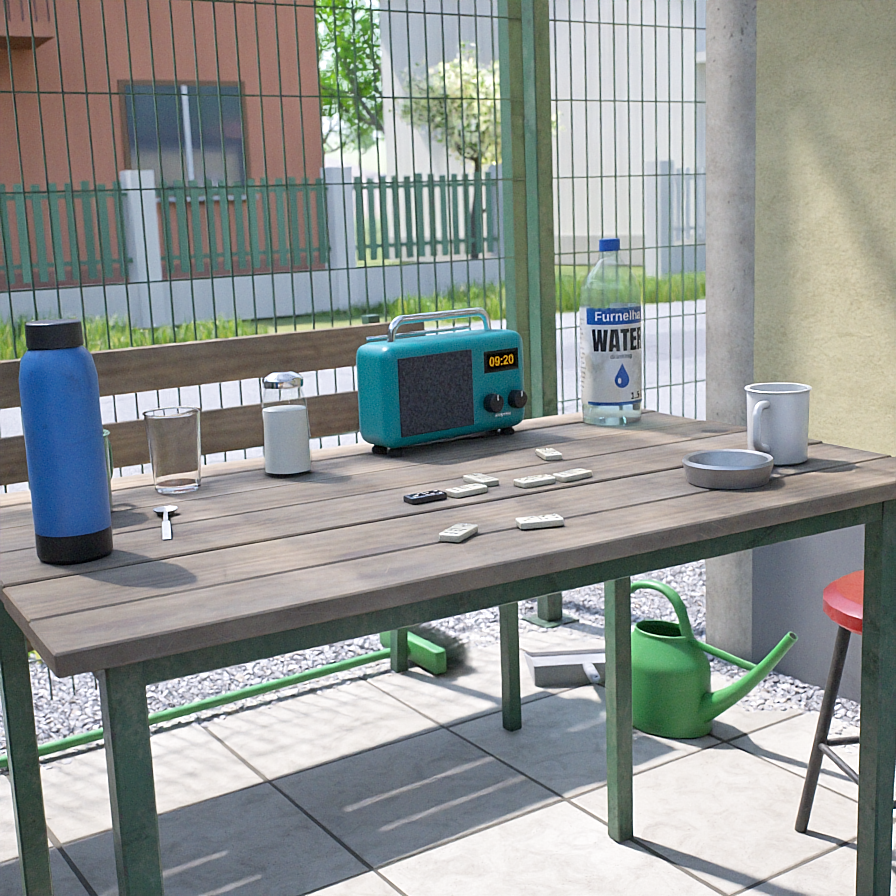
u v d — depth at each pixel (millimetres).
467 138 15797
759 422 1531
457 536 1266
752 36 2657
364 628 1187
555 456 1653
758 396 1561
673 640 2513
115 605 1118
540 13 2959
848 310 2544
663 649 2516
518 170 3239
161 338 10903
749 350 2786
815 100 2542
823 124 2534
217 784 2406
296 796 2340
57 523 1233
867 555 1560
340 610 1116
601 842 2128
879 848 1615
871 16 2404
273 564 1221
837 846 2088
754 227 2725
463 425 1773
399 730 2619
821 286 2593
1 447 2327
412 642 2969
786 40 2583
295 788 2372
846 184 2506
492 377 1799
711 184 2815
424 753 2501
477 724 2634
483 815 2237
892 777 1607
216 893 2018
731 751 2454
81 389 1221
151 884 1109
